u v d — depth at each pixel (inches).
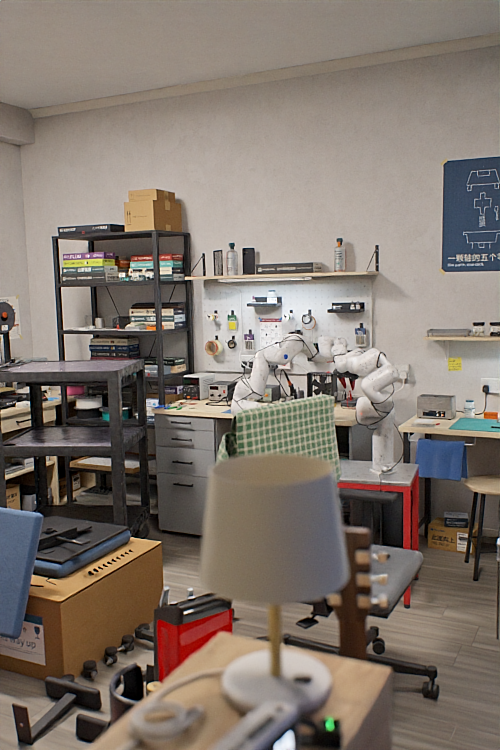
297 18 138.07
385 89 161.83
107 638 118.06
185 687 40.58
